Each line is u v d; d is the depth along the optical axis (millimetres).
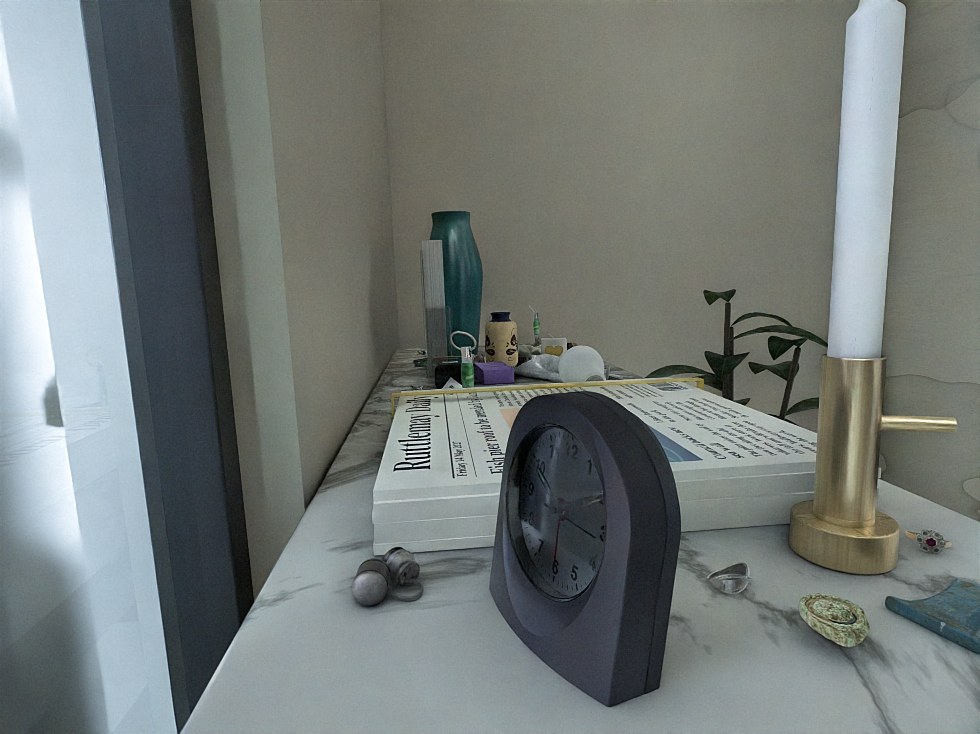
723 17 1525
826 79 1576
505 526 251
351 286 677
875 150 248
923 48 1247
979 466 1269
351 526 342
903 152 1307
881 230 253
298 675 211
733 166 1588
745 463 320
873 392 262
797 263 1648
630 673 191
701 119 1560
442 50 1471
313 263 462
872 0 244
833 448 273
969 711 182
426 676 208
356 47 859
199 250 332
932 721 179
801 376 1702
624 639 188
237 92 348
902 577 263
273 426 381
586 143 1541
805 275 1656
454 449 368
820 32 1556
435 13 1456
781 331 1165
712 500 315
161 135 320
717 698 192
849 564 266
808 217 1631
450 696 197
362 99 909
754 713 185
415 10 1451
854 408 264
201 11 340
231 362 372
